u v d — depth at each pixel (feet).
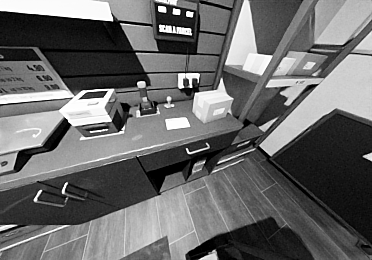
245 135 3.886
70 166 1.075
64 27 1.128
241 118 1.906
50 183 1.126
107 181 1.532
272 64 1.258
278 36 2.250
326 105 2.828
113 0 1.126
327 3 2.103
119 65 1.566
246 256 2.457
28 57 1.163
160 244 2.523
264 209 3.238
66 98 1.600
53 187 1.190
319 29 2.509
